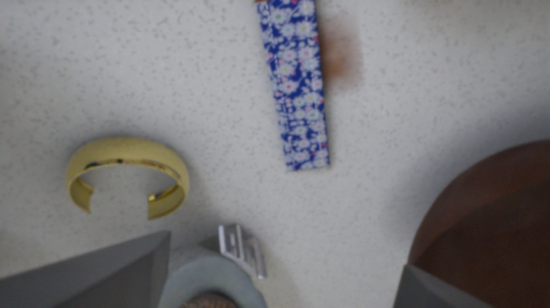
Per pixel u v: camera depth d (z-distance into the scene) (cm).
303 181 34.1
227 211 35.2
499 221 40.5
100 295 6.9
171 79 26.6
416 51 27.7
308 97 28.0
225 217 35.6
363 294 46.5
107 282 7.1
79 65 25.3
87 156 27.9
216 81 27.1
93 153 27.9
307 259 41.0
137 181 31.8
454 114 31.5
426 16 26.2
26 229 33.5
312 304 46.5
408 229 40.0
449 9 26.1
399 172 34.8
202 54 25.8
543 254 41.7
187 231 36.1
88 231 34.5
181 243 37.0
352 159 33.2
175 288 31.4
